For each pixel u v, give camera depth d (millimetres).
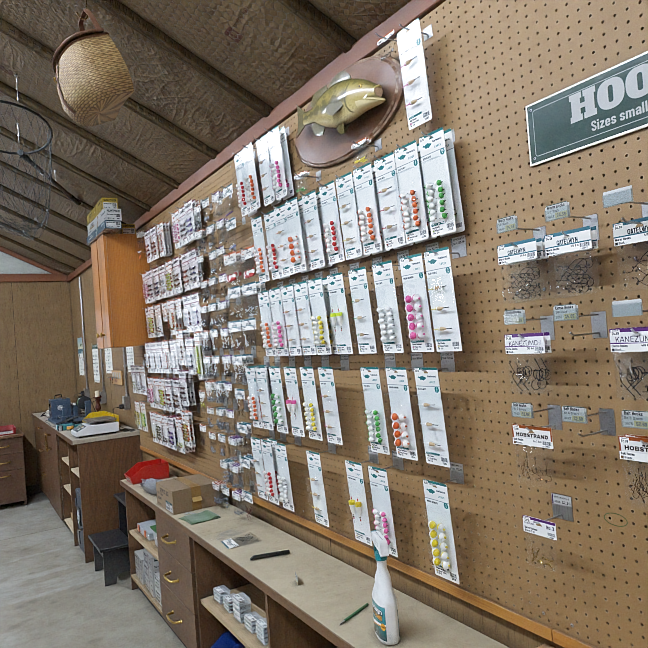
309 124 2119
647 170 1129
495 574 1514
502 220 1294
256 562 2186
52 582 3976
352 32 1858
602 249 1216
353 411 2021
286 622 2066
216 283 3003
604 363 1226
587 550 1284
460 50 1516
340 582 1952
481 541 1549
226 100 2430
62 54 1974
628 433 1190
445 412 1637
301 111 2076
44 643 3136
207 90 2400
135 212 4058
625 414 1079
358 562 2092
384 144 1798
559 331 1313
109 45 1959
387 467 1805
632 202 1093
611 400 1218
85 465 4328
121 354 4945
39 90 2878
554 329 1324
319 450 2229
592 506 1268
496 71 1422
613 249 1196
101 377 5693
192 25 2057
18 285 6651
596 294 1233
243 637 2278
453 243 1573
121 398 5034
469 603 1634
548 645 1408
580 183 1250
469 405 1558
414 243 1707
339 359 2077
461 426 1588
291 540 2395
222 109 2501
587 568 1287
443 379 1637
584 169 1240
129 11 2114
